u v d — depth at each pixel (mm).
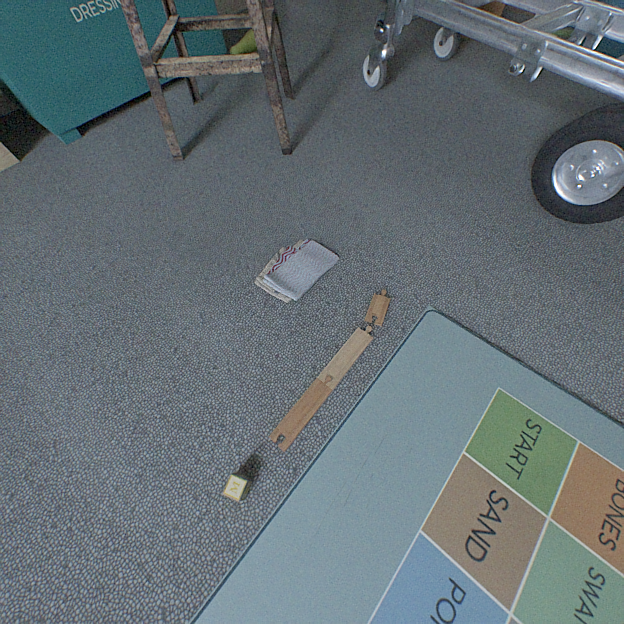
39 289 734
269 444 542
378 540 465
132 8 674
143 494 511
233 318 673
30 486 523
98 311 696
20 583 459
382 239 771
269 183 896
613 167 649
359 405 566
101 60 972
